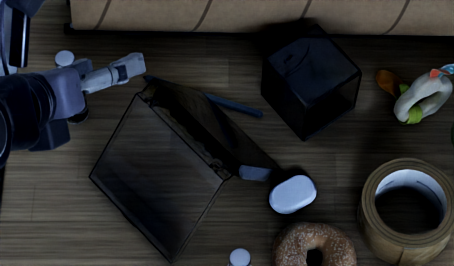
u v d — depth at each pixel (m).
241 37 1.332
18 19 0.787
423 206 1.235
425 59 1.336
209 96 1.277
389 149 1.269
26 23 0.787
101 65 1.297
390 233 1.162
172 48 1.316
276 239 1.182
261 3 1.262
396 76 1.308
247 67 1.311
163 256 1.181
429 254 1.180
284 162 1.250
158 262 1.177
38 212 1.196
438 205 1.220
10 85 0.759
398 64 1.329
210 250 1.189
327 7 1.269
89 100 1.271
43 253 1.173
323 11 1.271
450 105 1.305
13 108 0.756
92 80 0.853
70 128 1.251
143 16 1.260
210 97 1.276
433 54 1.341
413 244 1.158
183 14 1.262
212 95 1.278
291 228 1.184
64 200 1.205
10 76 0.768
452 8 1.281
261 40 1.332
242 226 1.206
